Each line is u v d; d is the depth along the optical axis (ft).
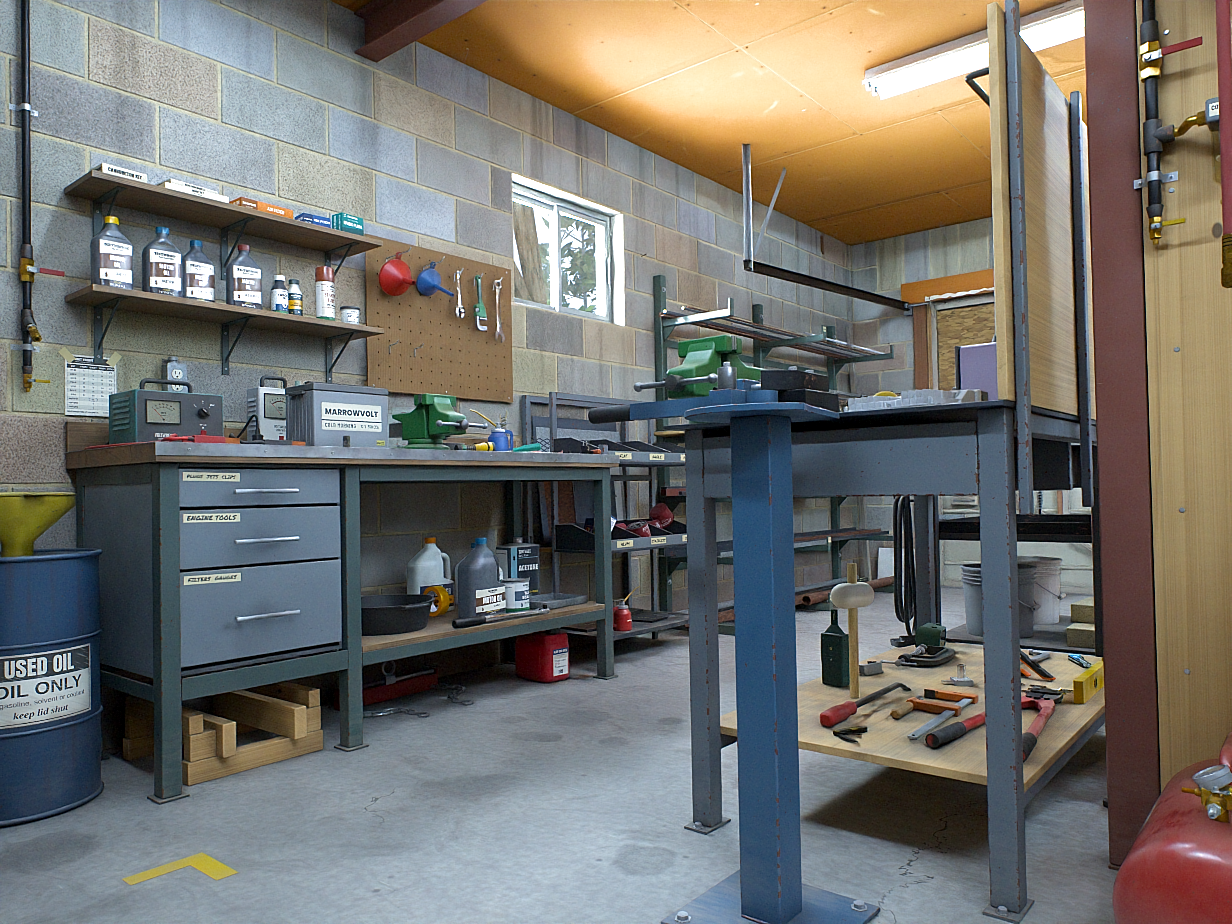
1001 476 5.011
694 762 6.381
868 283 21.881
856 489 5.579
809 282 17.237
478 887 5.462
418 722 9.427
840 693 7.361
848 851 5.892
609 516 11.543
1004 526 5.000
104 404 8.620
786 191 17.973
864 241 21.793
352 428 8.842
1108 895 5.196
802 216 19.660
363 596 10.158
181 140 9.282
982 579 5.079
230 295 9.177
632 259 15.240
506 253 12.893
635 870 5.662
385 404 9.142
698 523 6.363
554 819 6.568
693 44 11.945
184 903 5.324
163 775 7.112
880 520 21.665
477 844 6.130
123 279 8.315
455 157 12.192
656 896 5.295
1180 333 5.311
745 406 4.644
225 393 9.574
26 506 6.896
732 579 17.454
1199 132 5.252
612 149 14.879
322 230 9.733
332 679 10.488
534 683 11.229
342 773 7.750
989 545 5.053
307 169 10.418
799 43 11.974
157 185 8.706
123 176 8.263
